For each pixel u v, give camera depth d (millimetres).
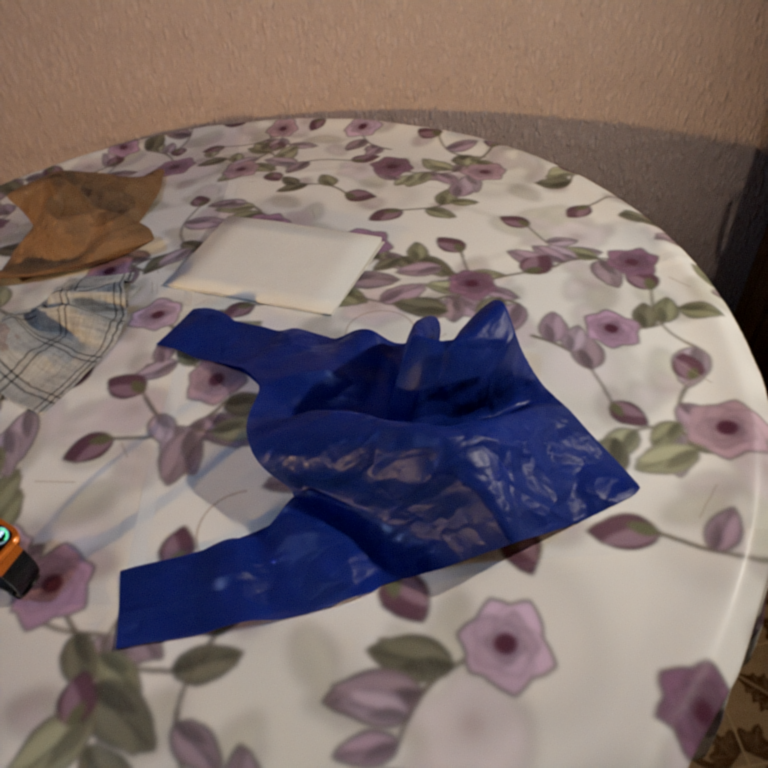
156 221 777
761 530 380
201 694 333
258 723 320
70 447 483
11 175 1078
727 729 933
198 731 317
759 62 1036
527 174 814
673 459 442
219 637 359
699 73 1048
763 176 1205
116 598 381
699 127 1124
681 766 284
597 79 1051
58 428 501
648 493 421
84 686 336
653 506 412
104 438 489
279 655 350
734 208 1257
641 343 543
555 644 345
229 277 651
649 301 590
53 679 339
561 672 332
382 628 360
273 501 435
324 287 627
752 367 501
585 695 320
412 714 321
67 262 701
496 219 726
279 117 1063
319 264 657
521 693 325
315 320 592
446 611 366
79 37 928
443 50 1002
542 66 1031
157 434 490
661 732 292
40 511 435
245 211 778
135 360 563
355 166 865
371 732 314
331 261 659
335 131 973
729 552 369
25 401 526
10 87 968
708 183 1212
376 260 668
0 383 532
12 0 876
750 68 1044
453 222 724
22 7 885
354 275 638
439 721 317
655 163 1175
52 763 304
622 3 959
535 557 390
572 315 578
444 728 314
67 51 940
